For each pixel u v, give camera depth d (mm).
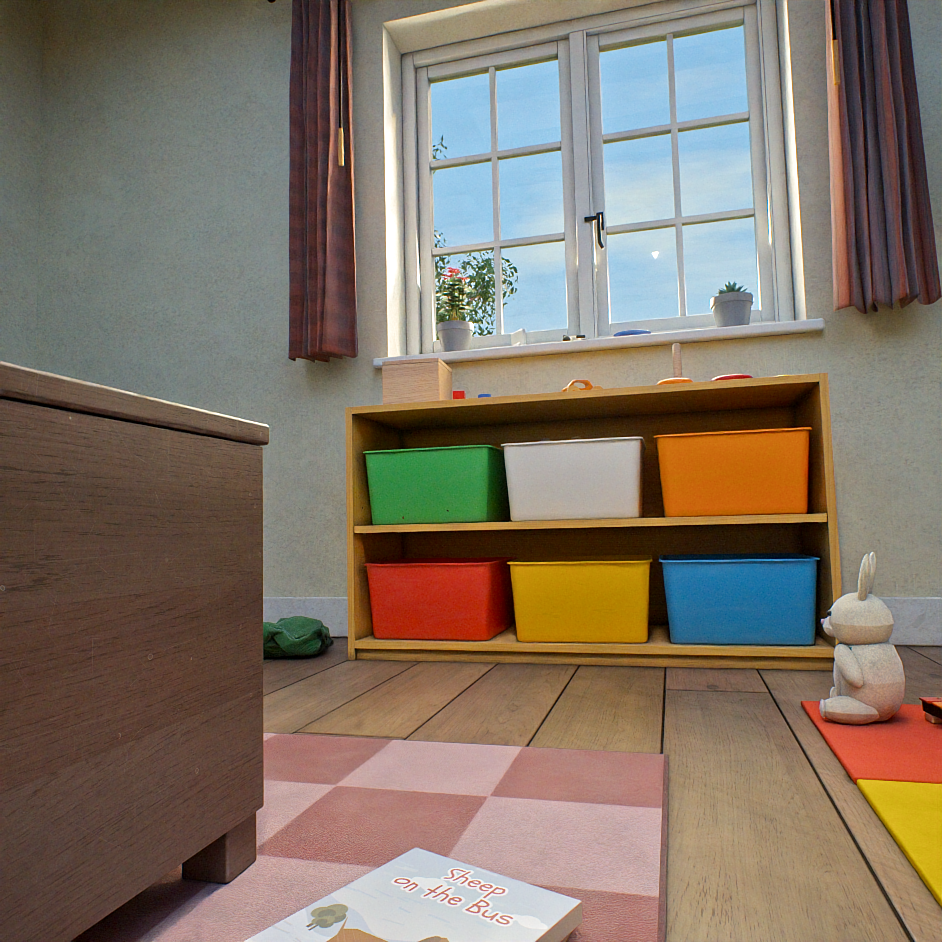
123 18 2634
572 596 1721
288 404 2355
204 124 2512
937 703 1087
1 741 446
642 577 1686
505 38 2419
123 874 537
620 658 1677
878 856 705
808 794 869
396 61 2475
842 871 677
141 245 2546
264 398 2379
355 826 792
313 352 2195
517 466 1780
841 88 1853
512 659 1741
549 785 901
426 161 2491
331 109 2219
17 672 459
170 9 2583
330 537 2285
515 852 719
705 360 2029
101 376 2552
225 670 669
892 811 786
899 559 1871
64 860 487
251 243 2432
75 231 2624
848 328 1940
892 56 1855
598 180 2332
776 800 853
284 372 2367
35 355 2631
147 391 2498
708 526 1970
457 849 729
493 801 854
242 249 2439
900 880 657
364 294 2312
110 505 541
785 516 1599
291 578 2311
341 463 2293
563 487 1751
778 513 1630
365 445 1956
